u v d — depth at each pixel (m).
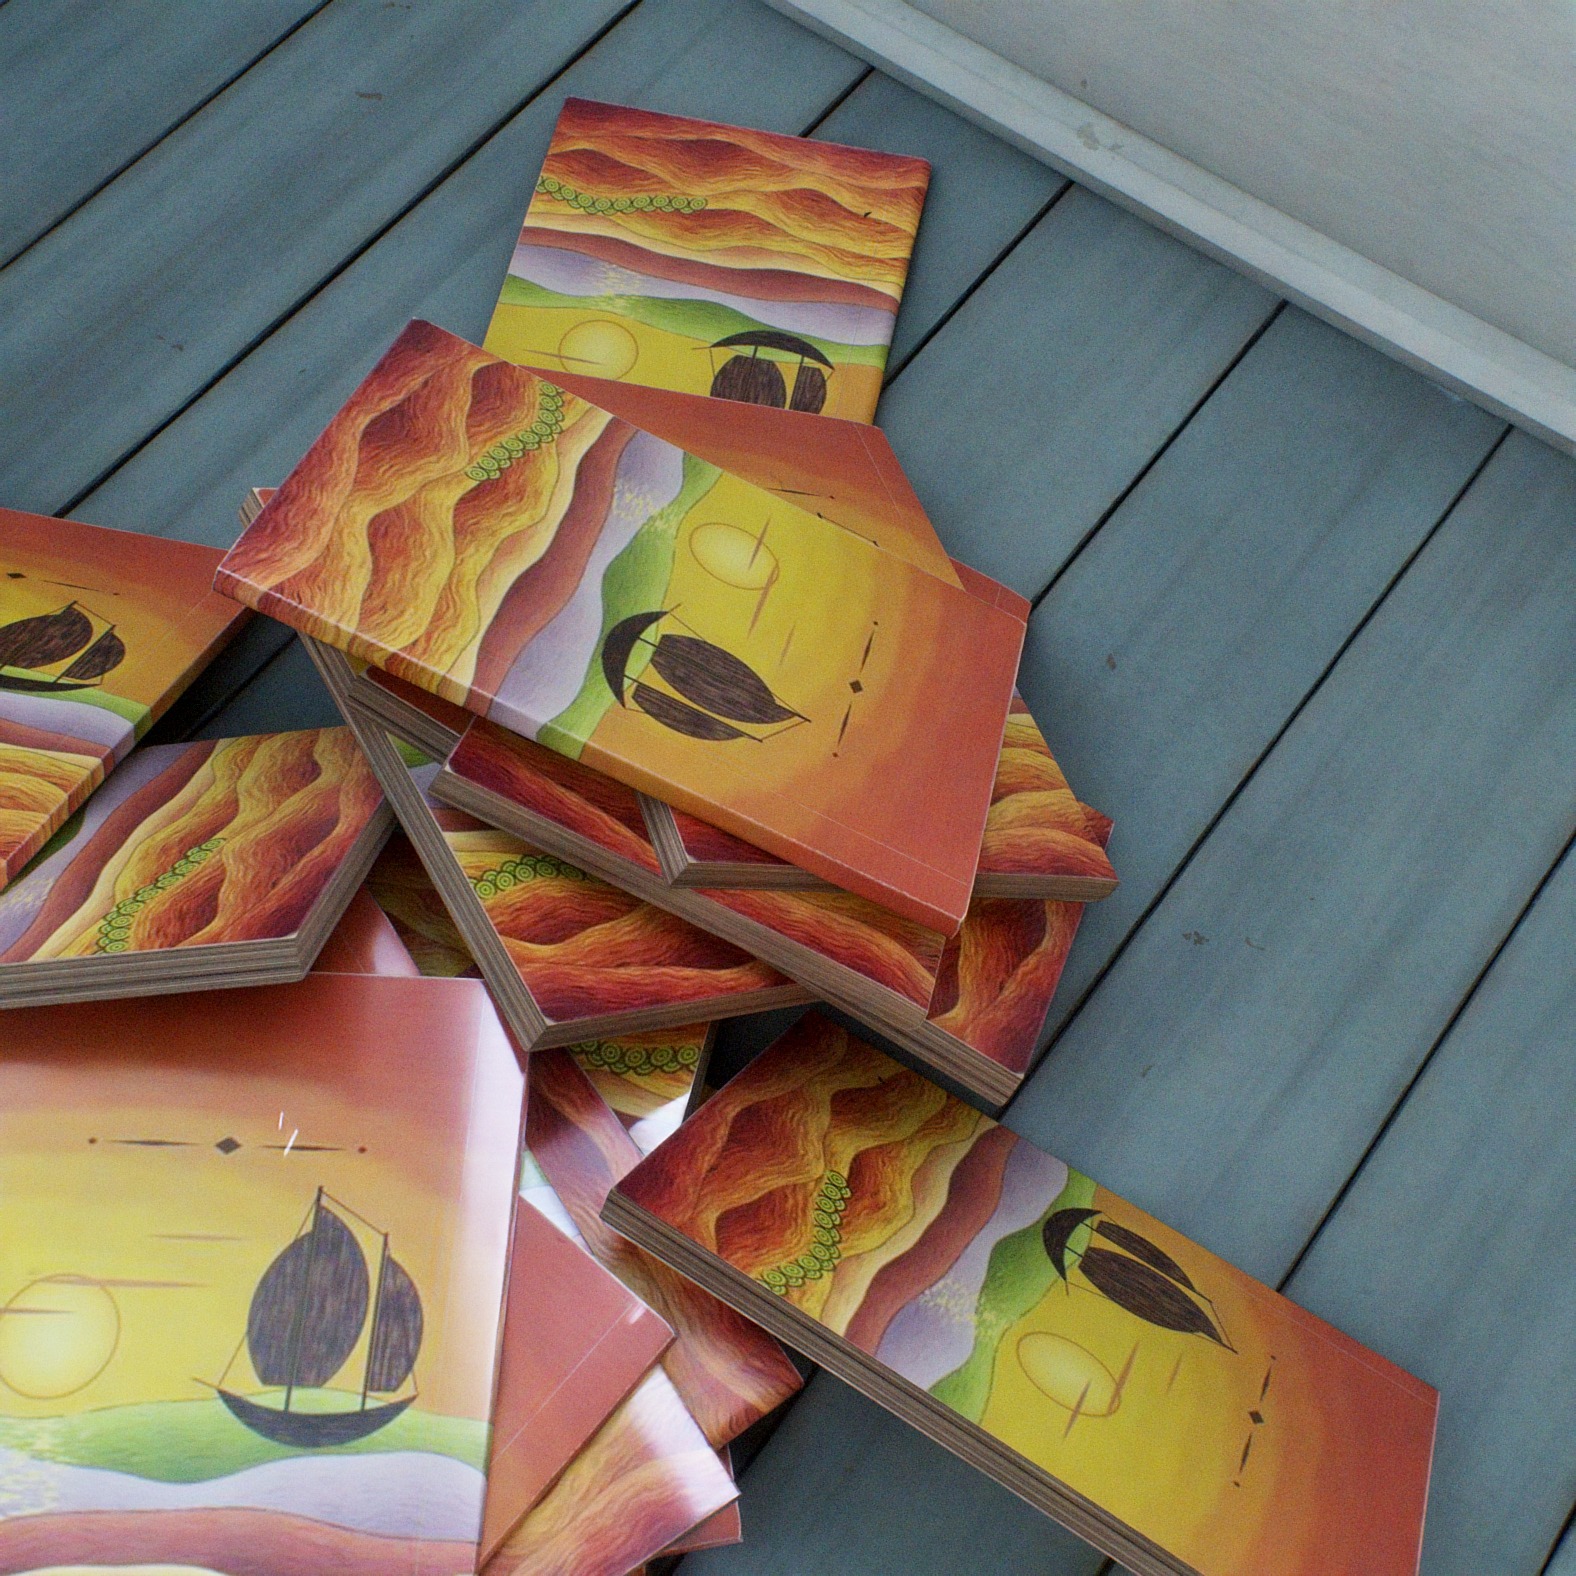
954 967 0.520
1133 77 0.697
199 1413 0.434
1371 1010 0.589
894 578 0.572
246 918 0.451
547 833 0.482
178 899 0.466
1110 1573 0.519
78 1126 0.460
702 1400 0.467
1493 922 0.603
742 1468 0.534
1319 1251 0.558
